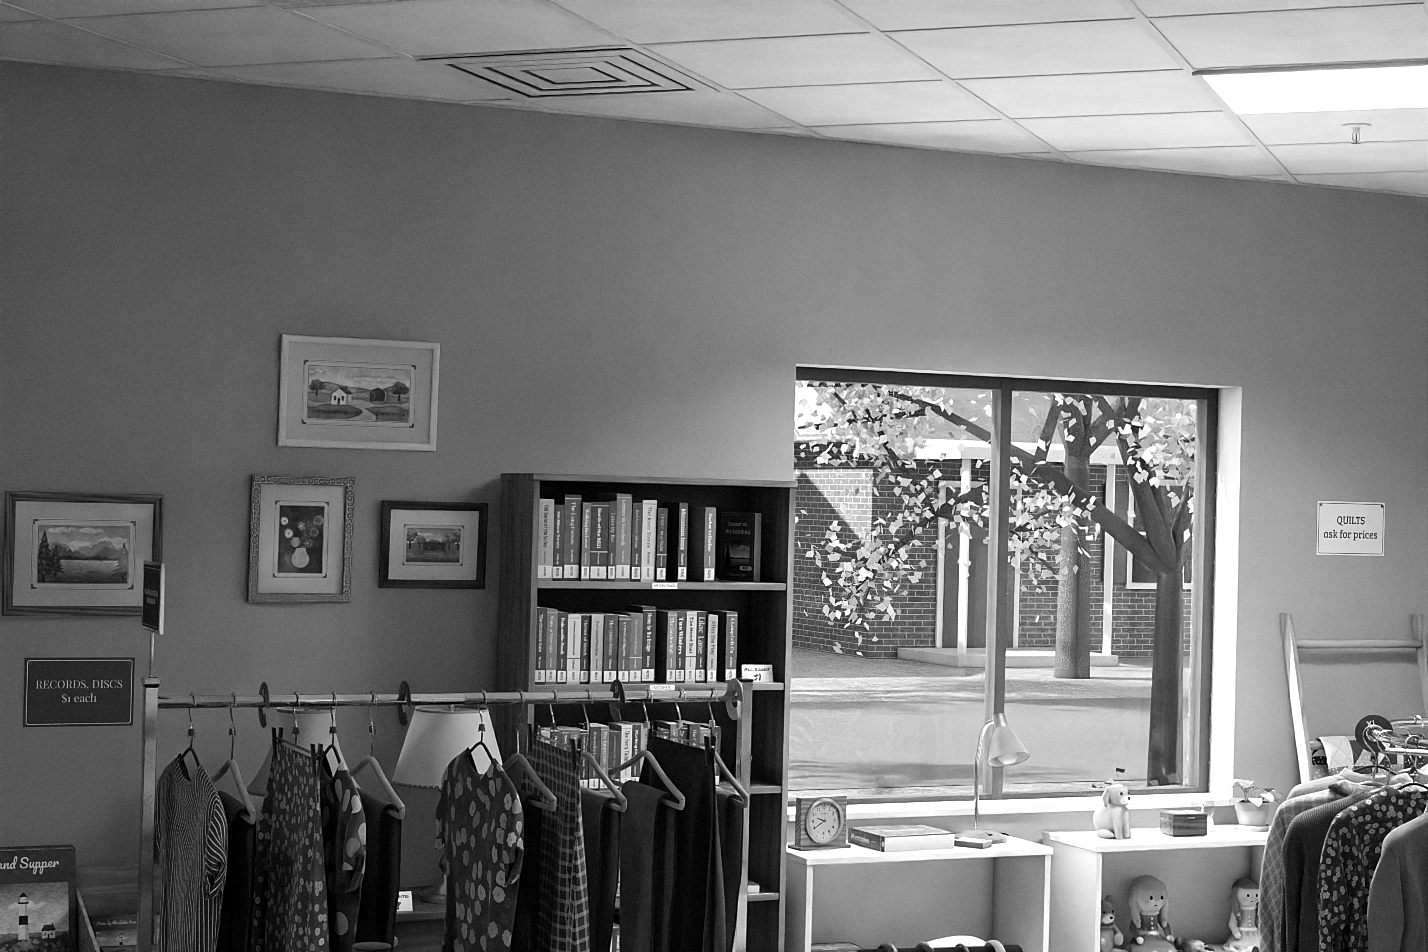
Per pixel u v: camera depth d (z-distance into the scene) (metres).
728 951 4.854
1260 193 7.499
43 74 5.959
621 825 4.921
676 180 6.672
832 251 6.875
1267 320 7.512
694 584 6.389
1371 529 7.681
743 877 4.948
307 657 6.241
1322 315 7.601
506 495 6.400
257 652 6.186
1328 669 7.614
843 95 6.151
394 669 6.338
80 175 5.997
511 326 6.471
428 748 6.030
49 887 5.872
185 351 6.107
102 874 5.992
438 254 6.385
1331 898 5.103
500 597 6.424
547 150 6.513
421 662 6.369
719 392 6.728
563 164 6.532
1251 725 7.491
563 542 6.259
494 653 6.454
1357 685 7.663
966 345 7.060
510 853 4.497
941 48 5.490
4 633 5.923
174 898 4.502
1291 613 7.554
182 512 6.105
